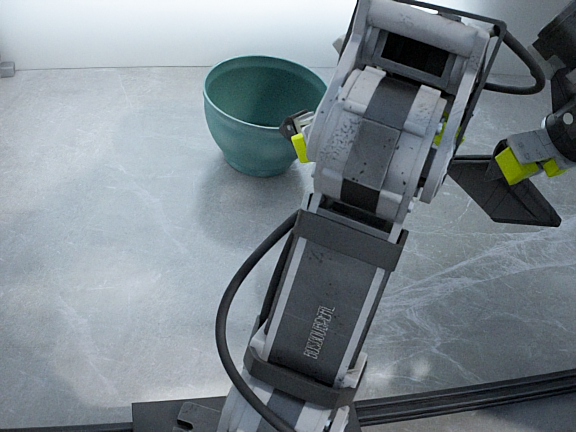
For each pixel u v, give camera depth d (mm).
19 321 648
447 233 831
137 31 953
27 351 625
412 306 739
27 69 957
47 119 880
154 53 987
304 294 412
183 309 692
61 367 620
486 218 863
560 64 571
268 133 761
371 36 393
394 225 387
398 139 347
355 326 408
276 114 906
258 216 805
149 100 940
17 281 683
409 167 349
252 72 878
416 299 747
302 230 401
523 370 695
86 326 658
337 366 417
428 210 857
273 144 777
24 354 622
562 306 770
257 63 871
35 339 637
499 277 790
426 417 637
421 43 526
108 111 910
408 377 671
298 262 408
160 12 939
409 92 362
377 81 366
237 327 686
